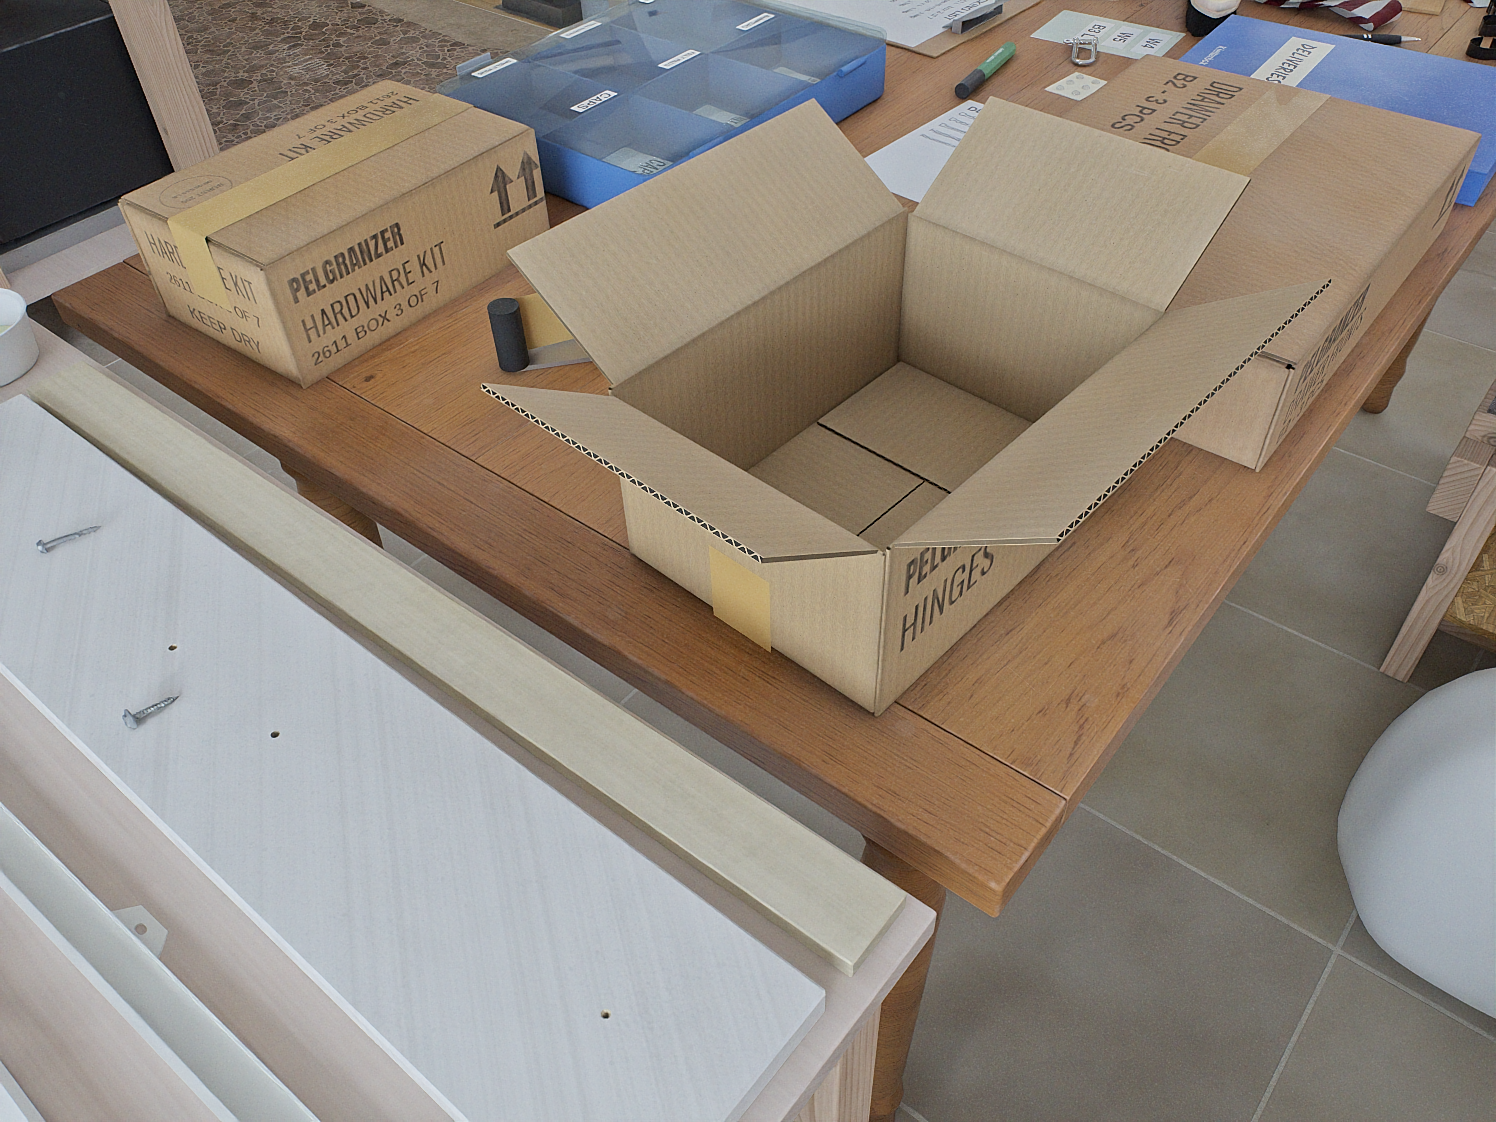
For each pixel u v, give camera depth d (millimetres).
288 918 530
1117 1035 1309
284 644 649
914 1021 1050
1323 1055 1287
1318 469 1983
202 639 653
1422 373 2167
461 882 541
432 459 855
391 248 933
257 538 721
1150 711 1629
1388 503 1918
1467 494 1434
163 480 763
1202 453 837
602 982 505
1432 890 1219
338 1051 506
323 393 916
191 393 944
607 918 526
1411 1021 1311
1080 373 801
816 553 540
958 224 811
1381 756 1305
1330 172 942
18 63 2073
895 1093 1165
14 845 582
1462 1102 1248
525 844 554
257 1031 513
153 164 2334
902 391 886
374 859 551
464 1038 489
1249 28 1306
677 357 715
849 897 537
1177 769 1559
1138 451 547
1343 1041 1297
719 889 556
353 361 946
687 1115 464
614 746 602
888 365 910
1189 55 1257
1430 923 1237
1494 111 1142
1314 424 857
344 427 885
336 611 684
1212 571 753
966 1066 1289
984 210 806
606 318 699
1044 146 803
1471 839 1176
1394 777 1264
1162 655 704
